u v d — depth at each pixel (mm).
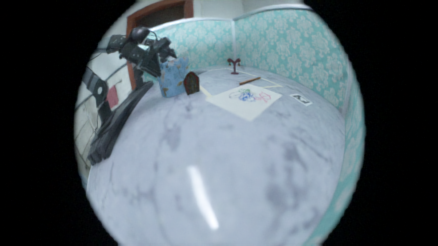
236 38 882
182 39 737
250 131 170
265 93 298
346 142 86
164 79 300
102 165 107
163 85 315
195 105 259
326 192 59
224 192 100
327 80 260
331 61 163
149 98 395
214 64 1043
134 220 57
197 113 227
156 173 118
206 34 793
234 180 110
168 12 1060
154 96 400
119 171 110
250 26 608
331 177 69
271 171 111
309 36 211
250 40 721
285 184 94
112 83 729
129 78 890
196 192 101
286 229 52
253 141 152
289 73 533
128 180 101
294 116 196
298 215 59
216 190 102
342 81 142
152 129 198
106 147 127
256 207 82
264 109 219
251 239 56
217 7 774
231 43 947
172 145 158
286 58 494
